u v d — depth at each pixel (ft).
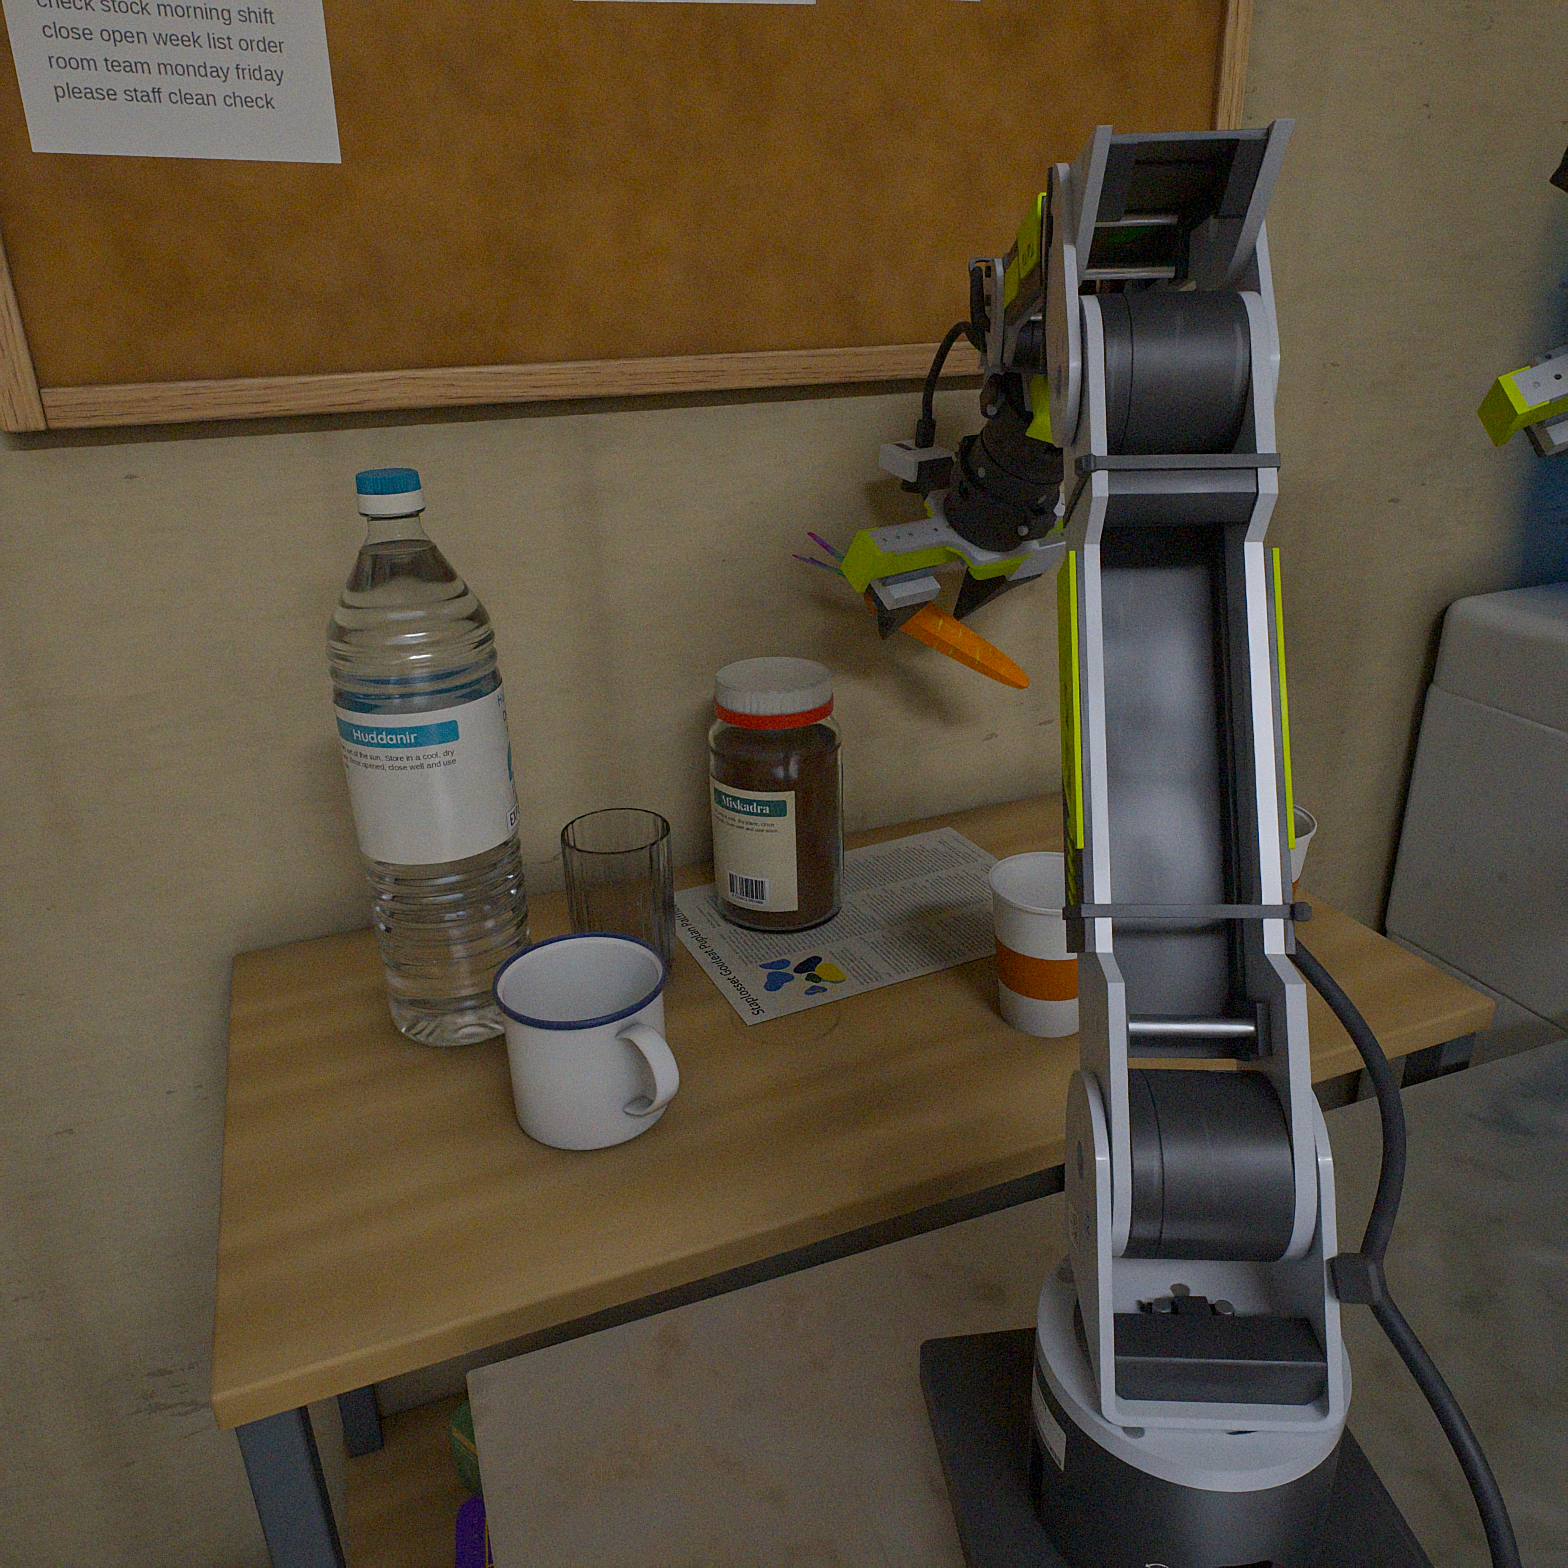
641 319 2.472
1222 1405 1.155
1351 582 3.506
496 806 2.171
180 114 2.070
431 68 2.186
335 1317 1.697
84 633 2.330
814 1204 1.879
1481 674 3.516
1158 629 1.401
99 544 2.288
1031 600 3.115
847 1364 1.557
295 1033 2.349
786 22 2.381
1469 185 3.182
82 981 2.553
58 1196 2.694
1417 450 3.428
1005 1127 2.037
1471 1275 1.666
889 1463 1.425
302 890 2.663
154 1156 2.746
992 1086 2.140
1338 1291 1.124
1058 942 2.169
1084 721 1.289
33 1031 2.551
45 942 2.499
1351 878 3.951
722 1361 1.566
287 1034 2.346
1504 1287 1.645
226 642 2.431
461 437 2.464
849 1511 1.371
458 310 2.339
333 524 2.430
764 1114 2.085
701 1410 1.499
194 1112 2.746
